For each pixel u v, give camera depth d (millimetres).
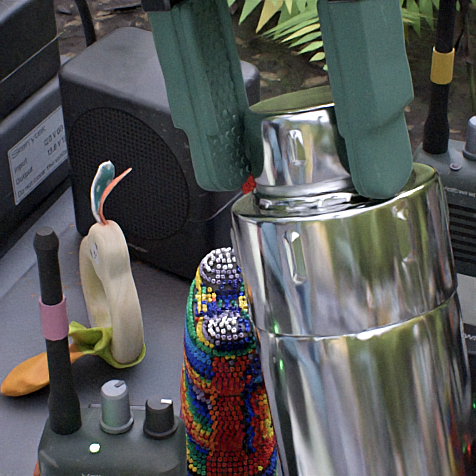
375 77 420
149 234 754
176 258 753
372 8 414
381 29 420
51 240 459
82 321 737
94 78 719
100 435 509
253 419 589
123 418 507
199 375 577
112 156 736
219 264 594
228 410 587
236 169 482
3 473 645
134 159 726
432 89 610
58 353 487
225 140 475
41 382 674
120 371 703
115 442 506
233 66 473
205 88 458
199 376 578
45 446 507
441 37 591
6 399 687
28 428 669
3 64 754
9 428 669
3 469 647
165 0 446
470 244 633
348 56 416
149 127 706
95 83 716
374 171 432
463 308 659
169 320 736
